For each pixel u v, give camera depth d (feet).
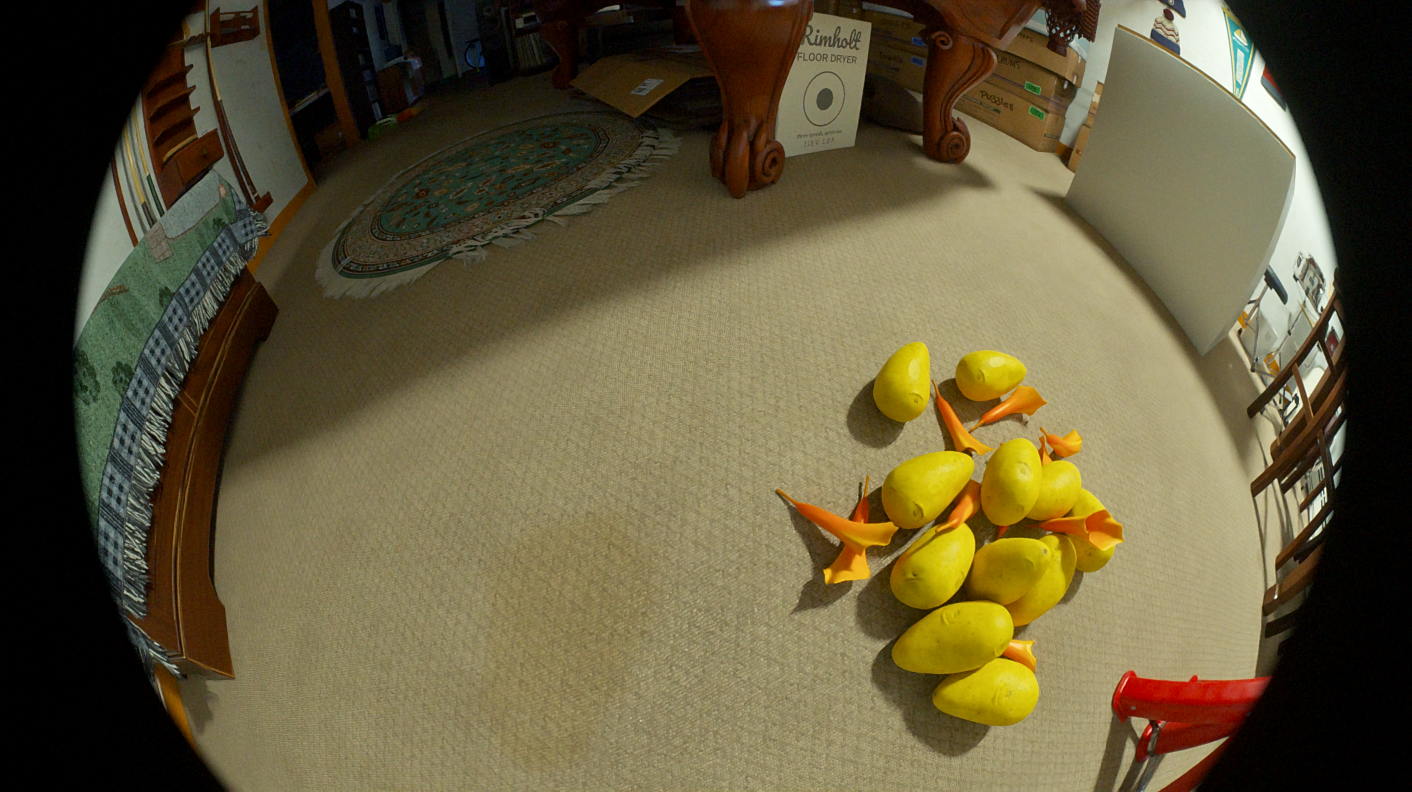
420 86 10.918
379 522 1.130
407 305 1.930
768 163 2.322
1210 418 1.253
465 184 3.001
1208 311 1.487
